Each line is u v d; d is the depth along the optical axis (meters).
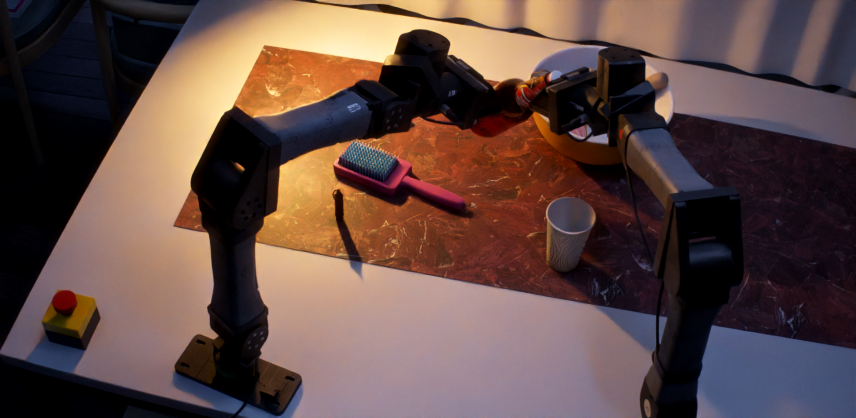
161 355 1.602
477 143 1.940
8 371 2.493
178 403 1.553
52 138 3.062
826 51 2.032
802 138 1.987
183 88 2.024
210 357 1.592
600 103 1.511
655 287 1.724
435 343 1.638
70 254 1.731
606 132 1.502
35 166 2.981
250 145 1.317
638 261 1.761
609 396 1.580
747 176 1.909
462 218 1.815
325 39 2.136
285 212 1.811
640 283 1.729
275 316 1.663
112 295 1.677
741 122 2.012
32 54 2.776
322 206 1.823
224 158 1.326
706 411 1.563
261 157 1.264
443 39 1.480
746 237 1.806
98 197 1.822
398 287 1.711
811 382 1.600
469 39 2.150
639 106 1.462
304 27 2.161
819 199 1.875
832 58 2.050
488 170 1.894
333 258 1.747
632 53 1.474
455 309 1.684
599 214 1.831
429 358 1.619
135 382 1.566
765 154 1.951
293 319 1.660
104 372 1.575
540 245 1.779
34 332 1.618
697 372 1.358
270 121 1.315
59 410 1.755
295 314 1.667
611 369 1.614
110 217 1.791
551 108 1.560
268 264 1.734
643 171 1.362
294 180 1.863
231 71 2.061
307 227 1.789
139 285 1.693
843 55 2.047
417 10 2.200
